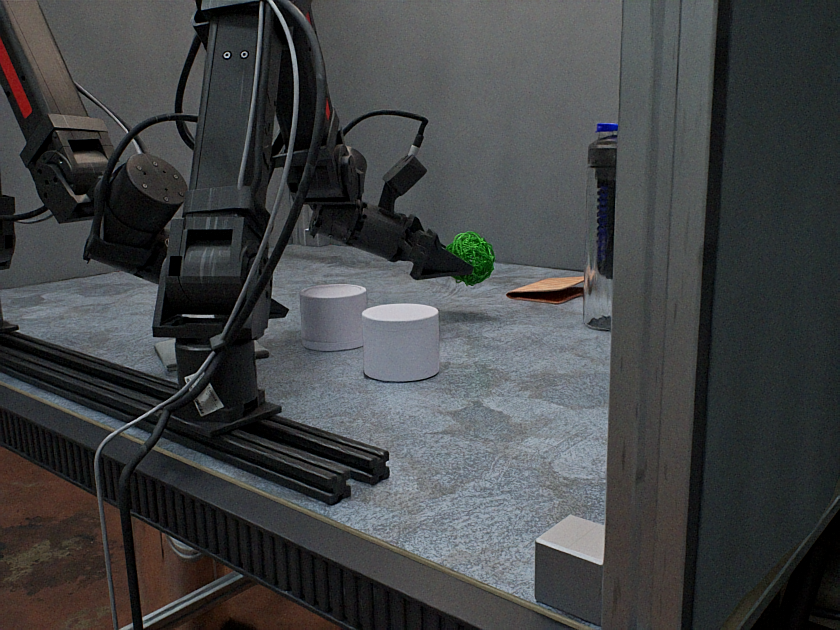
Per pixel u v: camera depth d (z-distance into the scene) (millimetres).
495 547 482
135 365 877
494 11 1396
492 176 1464
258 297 581
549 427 670
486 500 542
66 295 1269
